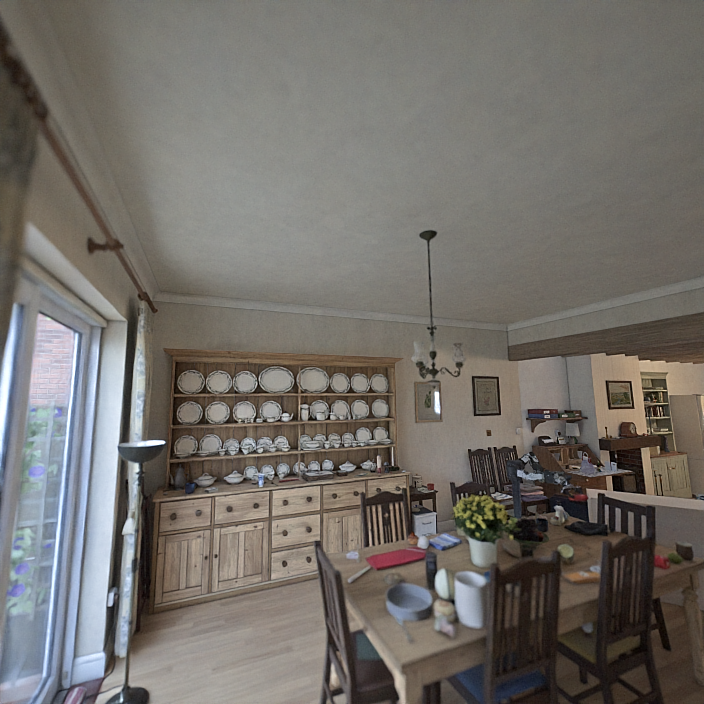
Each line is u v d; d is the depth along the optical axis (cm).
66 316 210.3
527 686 167.5
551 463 519.3
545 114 142.3
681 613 296.7
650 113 142.6
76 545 235.7
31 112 89.7
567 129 150.5
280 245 261.3
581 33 110.9
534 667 164.4
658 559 221.2
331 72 123.0
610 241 260.1
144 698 213.7
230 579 327.7
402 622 167.4
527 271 320.7
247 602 316.7
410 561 228.5
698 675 224.7
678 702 211.4
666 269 319.5
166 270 310.0
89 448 244.8
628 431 562.9
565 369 605.2
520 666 161.9
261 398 399.9
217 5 102.0
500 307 449.5
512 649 169.6
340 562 230.7
